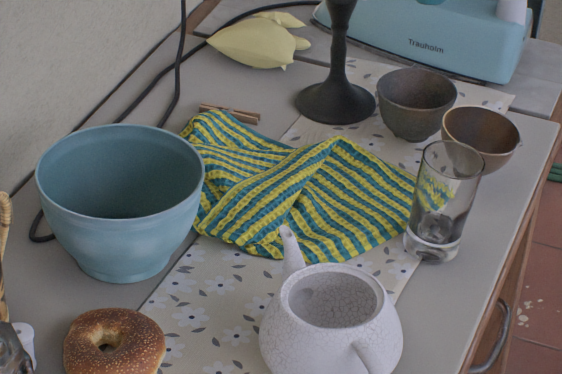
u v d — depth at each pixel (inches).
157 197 53.53
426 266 53.04
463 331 50.00
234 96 62.67
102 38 60.62
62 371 47.20
